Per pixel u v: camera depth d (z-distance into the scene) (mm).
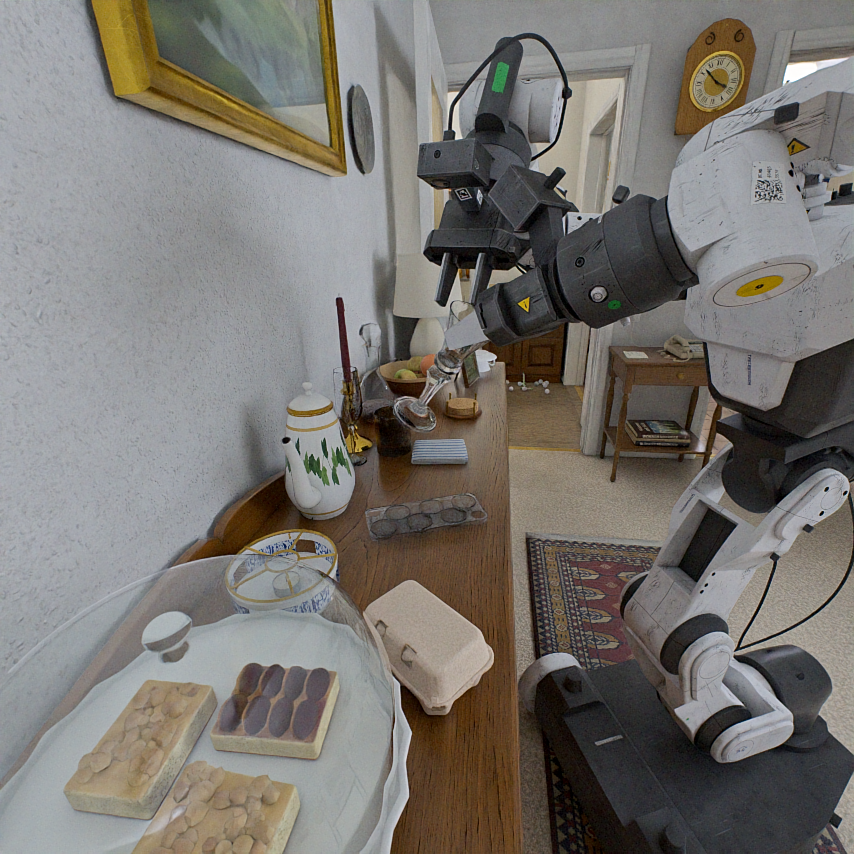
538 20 2074
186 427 627
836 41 1935
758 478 746
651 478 2575
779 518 712
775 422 671
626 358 2310
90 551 483
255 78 716
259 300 808
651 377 2273
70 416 455
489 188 521
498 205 398
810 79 274
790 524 710
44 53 418
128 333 523
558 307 390
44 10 417
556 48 2104
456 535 741
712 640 776
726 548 755
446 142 448
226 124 622
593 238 348
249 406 787
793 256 269
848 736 1236
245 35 685
